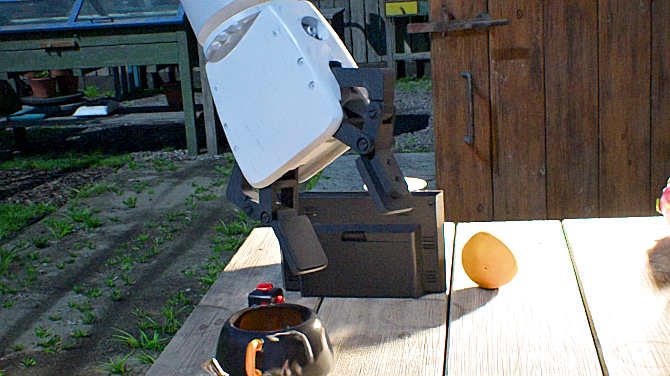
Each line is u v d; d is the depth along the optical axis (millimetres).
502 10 2588
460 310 1221
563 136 2694
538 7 2606
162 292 3880
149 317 3608
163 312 3659
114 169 6117
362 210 1269
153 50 6249
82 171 6131
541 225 1545
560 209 2736
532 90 2649
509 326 1163
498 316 1195
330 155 750
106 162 6178
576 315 1182
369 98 682
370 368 1073
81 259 4369
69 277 4145
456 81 2602
